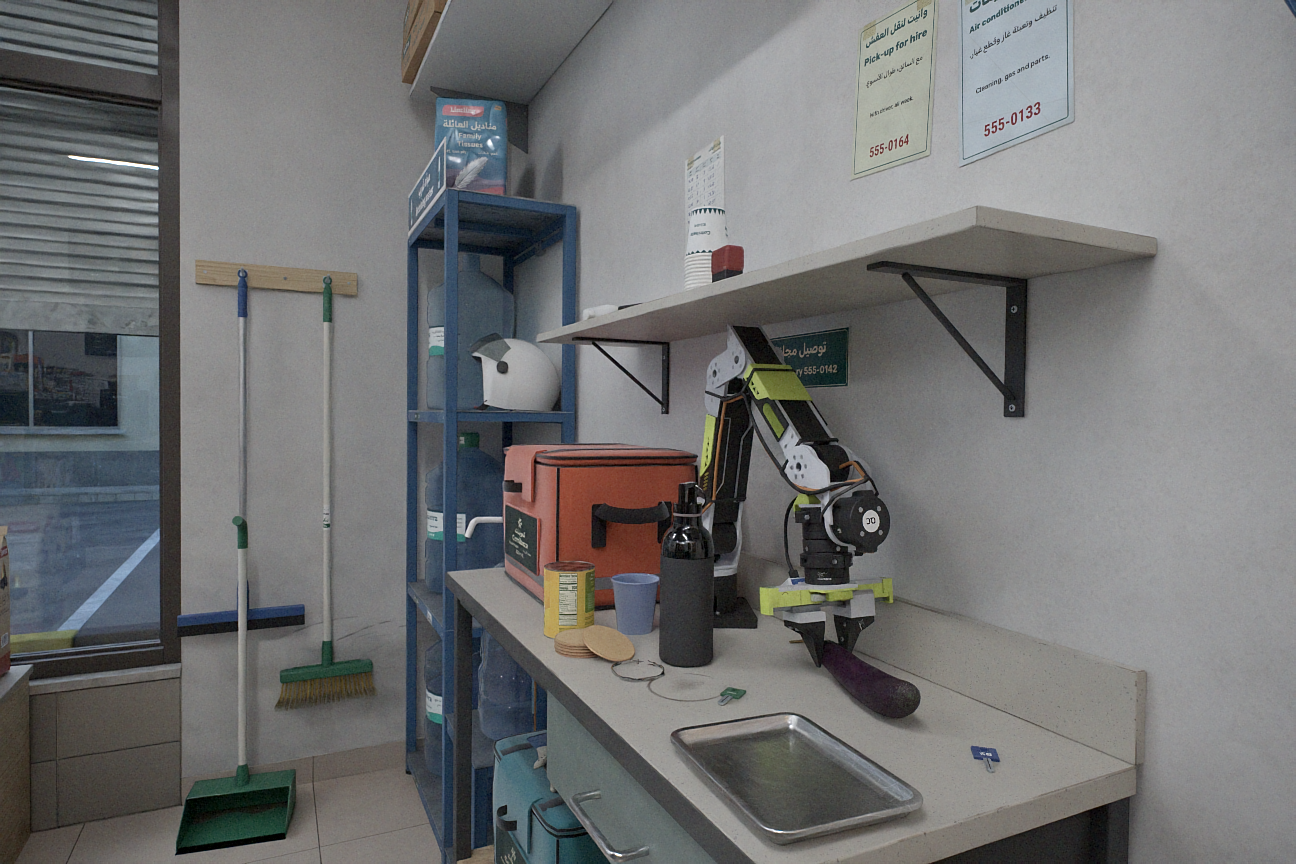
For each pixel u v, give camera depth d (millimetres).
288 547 2398
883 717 833
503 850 1426
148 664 2280
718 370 1150
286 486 2391
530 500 1320
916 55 985
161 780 2267
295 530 2405
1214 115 674
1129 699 725
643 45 1719
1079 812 686
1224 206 667
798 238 1210
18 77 2113
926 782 685
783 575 1219
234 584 2335
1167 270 710
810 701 878
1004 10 866
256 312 2342
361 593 2496
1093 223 774
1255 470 646
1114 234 687
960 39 922
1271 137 635
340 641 2472
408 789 2402
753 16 1323
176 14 2270
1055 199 811
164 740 2268
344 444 2462
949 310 939
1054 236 652
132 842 2092
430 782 2295
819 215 1163
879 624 1025
